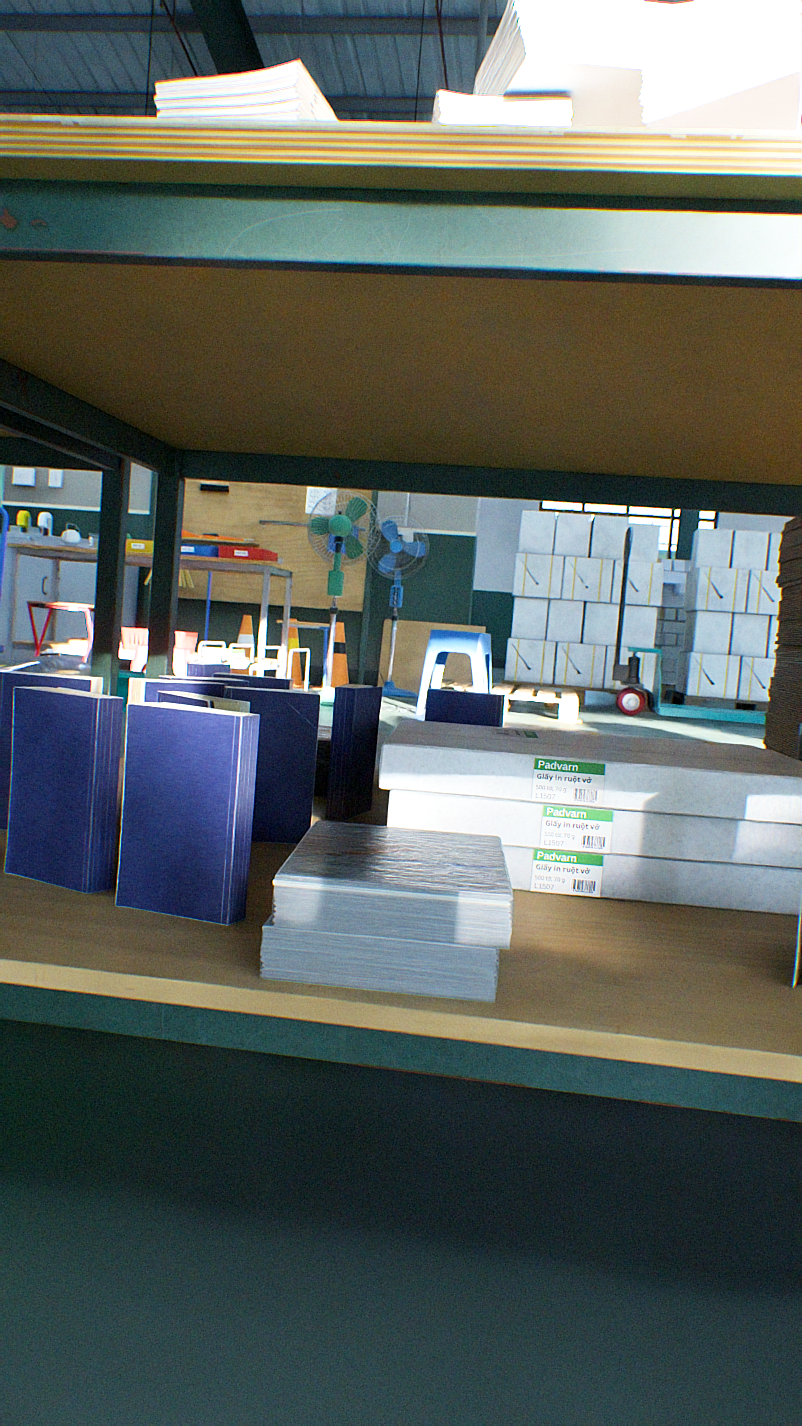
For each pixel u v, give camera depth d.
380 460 2.020
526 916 1.088
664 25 1.294
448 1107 1.071
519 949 0.970
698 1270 0.822
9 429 1.686
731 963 0.978
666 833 1.178
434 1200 0.893
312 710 1.341
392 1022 0.797
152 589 2.087
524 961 0.935
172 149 0.753
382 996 0.817
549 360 1.210
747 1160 1.008
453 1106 1.074
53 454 2.107
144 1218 0.833
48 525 8.255
